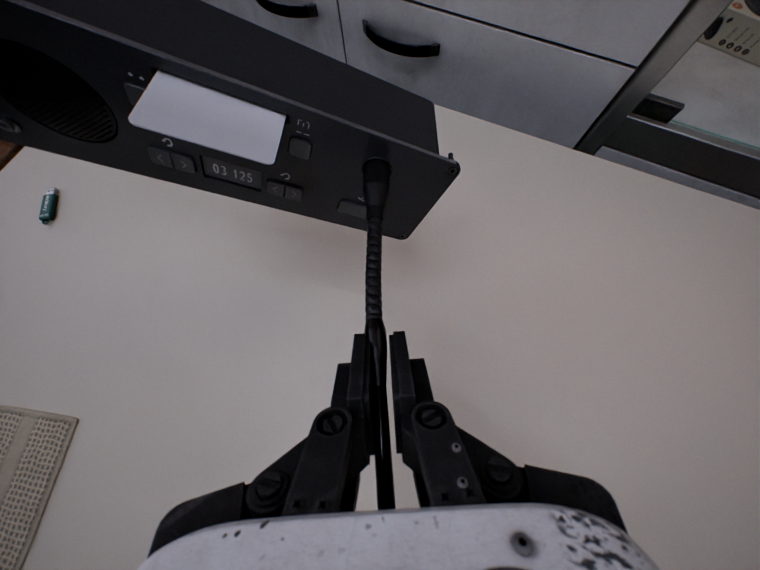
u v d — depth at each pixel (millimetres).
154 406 370
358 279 411
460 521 57
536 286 400
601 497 72
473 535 54
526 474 78
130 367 385
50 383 383
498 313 391
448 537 54
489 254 416
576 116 509
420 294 402
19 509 339
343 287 408
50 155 493
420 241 425
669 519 319
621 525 67
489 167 458
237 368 381
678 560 309
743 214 421
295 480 73
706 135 464
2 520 337
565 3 391
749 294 388
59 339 400
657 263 404
